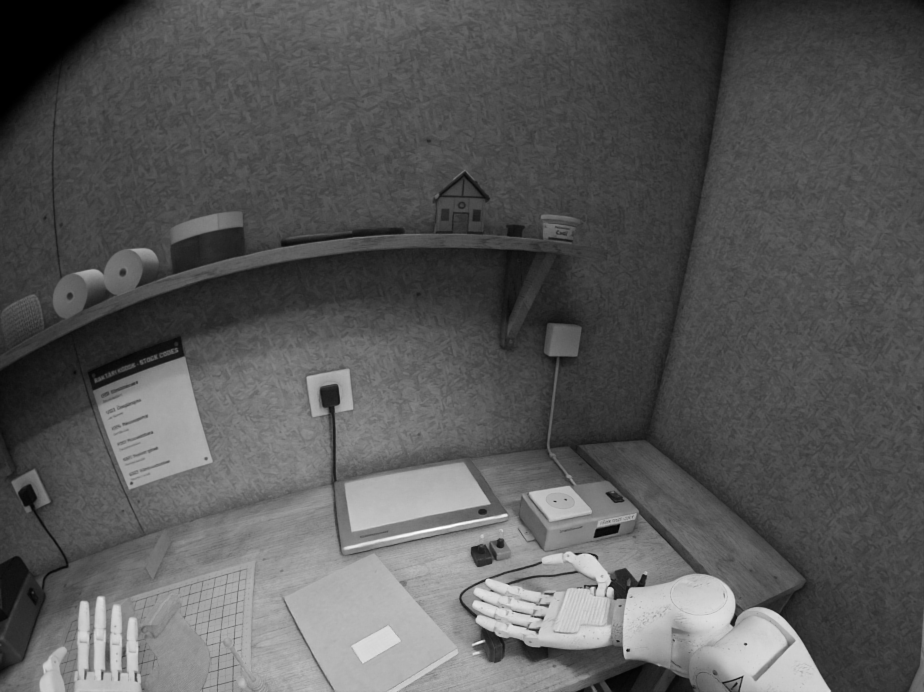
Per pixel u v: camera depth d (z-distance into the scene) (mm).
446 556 675
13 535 406
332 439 740
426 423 815
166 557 593
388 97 330
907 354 426
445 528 699
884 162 279
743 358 738
